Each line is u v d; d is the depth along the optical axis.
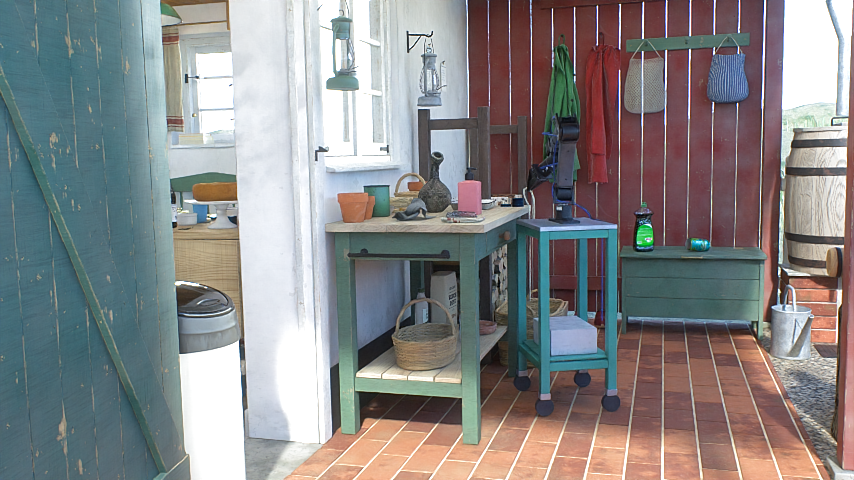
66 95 1.445
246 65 2.763
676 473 2.514
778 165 4.415
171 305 1.875
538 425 2.985
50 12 1.398
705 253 4.288
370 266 3.320
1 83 1.251
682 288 4.315
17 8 1.305
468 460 2.658
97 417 1.541
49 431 1.383
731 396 3.282
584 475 2.523
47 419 1.378
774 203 4.441
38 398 1.352
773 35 4.351
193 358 2.133
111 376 1.596
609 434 2.872
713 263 4.256
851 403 2.406
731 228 4.588
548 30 4.755
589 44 4.698
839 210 3.951
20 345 1.305
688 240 4.364
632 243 4.752
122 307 1.606
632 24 4.619
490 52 4.866
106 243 1.546
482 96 4.909
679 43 4.541
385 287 3.506
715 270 4.257
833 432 2.797
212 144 5.157
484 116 3.730
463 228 2.691
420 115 3.816
